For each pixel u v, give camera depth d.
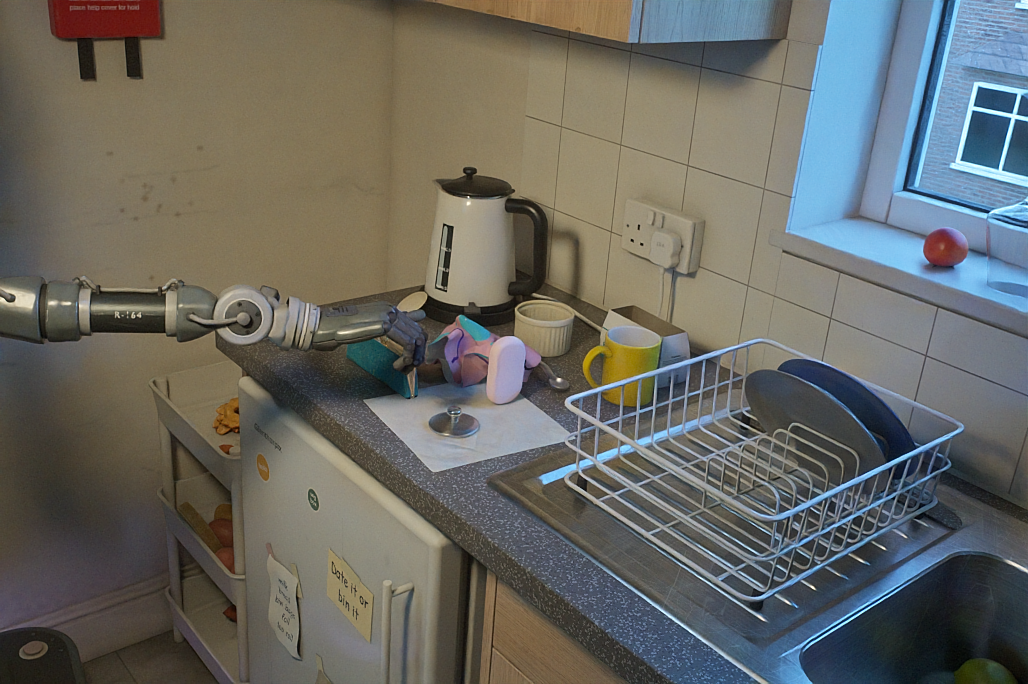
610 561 1.124
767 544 1.192
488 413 1.431
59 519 2.089
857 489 1.243
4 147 1.783
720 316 1.632
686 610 1.058
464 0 1.487
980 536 1.229
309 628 1.610
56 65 1.790
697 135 1.595
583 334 1.721
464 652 1.385
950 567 1.194
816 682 1.058
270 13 2.003
